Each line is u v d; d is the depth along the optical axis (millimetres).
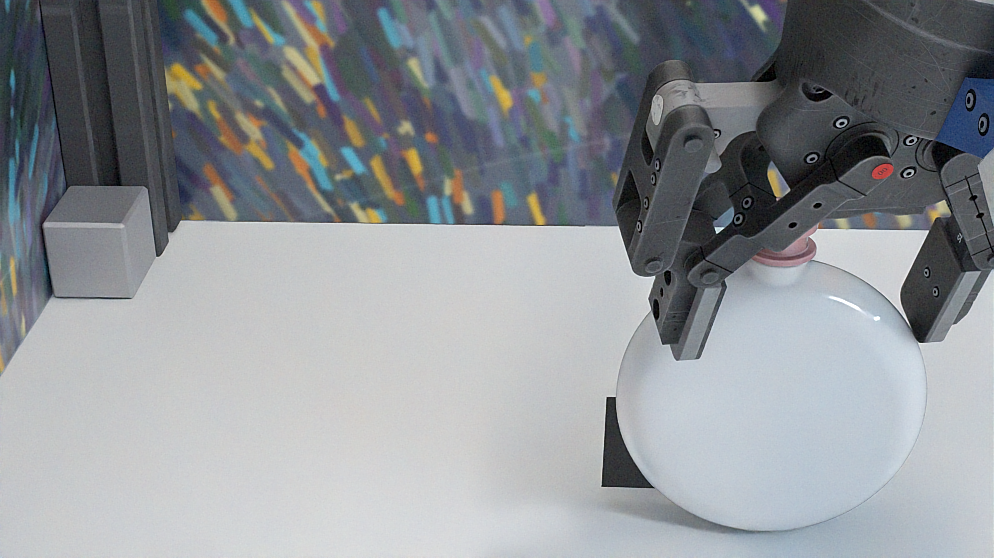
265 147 768
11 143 674
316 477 598
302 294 721
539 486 590
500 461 605
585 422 626
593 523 570
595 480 592
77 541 566
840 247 750
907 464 597
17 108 680
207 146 770
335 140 764
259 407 640
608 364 663
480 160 764
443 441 617
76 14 706
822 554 552
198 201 784
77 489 594
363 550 559
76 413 639
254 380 658
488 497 585
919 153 451
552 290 719
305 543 563
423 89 749
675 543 559
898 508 574
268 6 737
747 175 467
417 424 627
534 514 575
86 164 735
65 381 660
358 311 706
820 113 431
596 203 769
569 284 724
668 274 493
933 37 387
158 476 600
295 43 744
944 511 572
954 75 393
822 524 567
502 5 729
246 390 651
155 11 736
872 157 435
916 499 578
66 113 724
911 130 409
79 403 645
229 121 764
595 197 768
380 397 645
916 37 389
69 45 709
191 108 762
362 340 684
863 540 558
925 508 573
